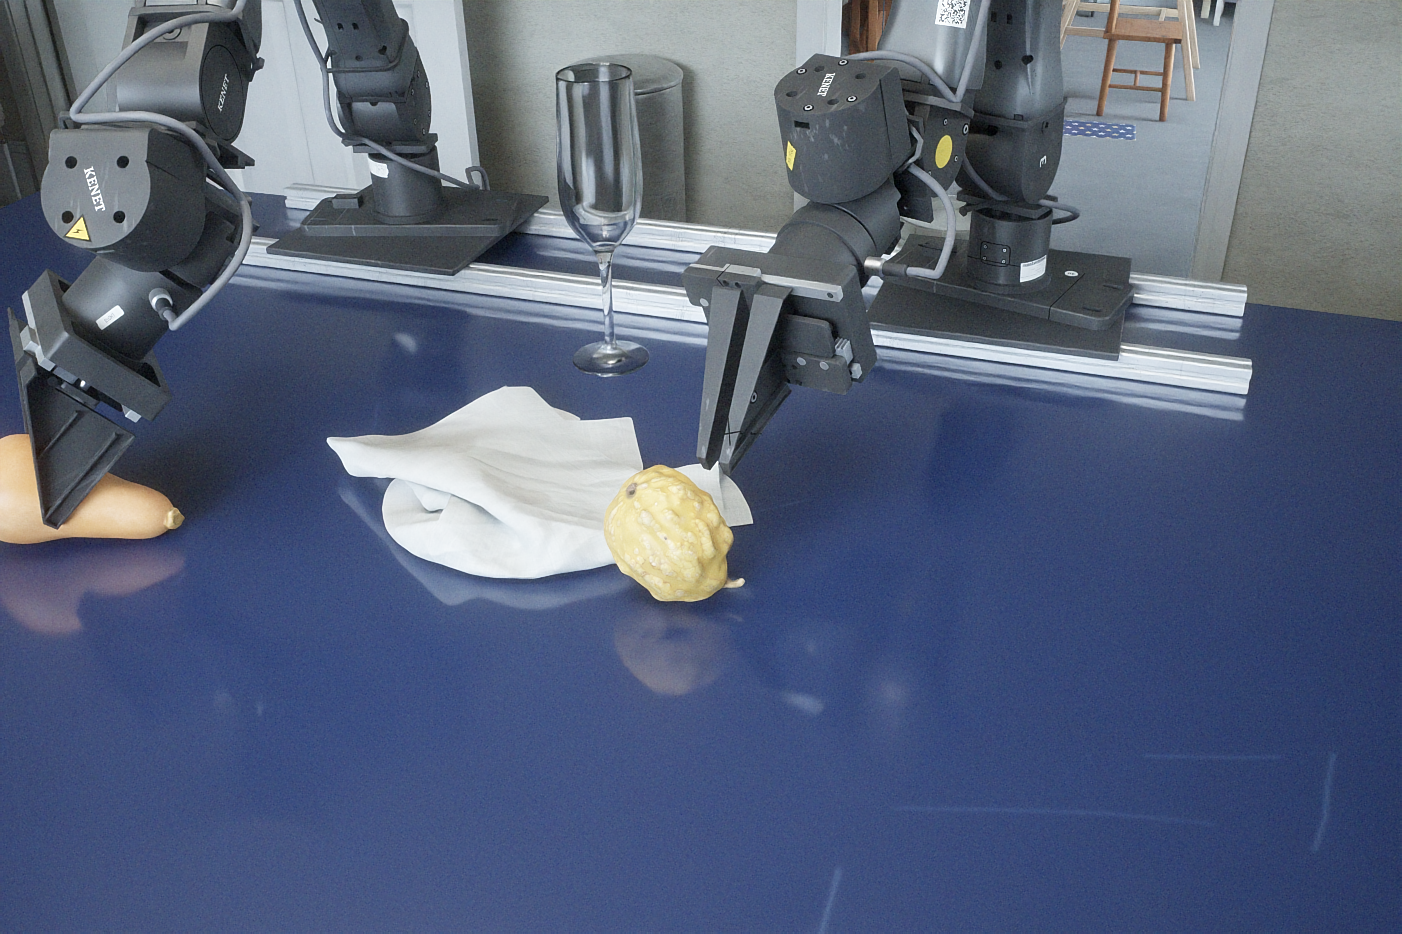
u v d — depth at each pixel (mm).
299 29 2794
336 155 2930
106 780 589
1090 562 723
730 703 629
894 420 867
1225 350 949
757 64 2911
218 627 687
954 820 560
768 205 3079
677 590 675
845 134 701
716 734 610
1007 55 857
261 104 2938
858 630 675
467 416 858
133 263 662
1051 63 865
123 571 733
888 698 629
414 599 706
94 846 554
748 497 788
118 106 698
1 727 621
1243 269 2743
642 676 647
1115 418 864
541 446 825
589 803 573
